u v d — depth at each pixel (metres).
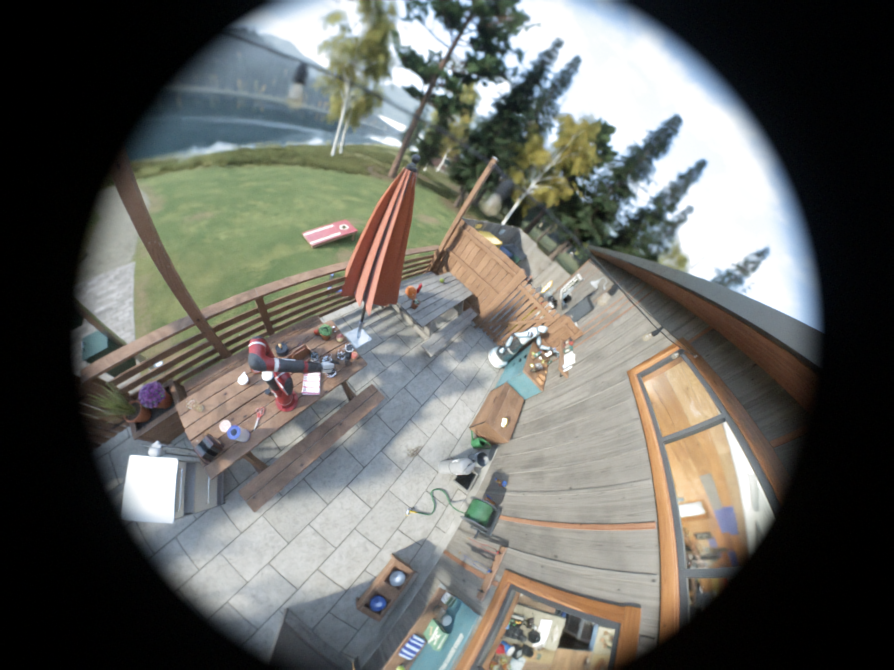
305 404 1.414
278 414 1.237
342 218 4.633
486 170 2.649
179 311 1.402
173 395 0.834
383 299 2.072
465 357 3.848
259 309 1.549
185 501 0.503
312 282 2.992
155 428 0.630
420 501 1.932
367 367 2.697
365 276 1.758
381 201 1.321
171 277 0.594
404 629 0.711
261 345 0.884
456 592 0.937
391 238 1.586
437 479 2.208
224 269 2.099
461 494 2.205
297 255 3.125
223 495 0.920
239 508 0.947
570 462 1.479
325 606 0.748
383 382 2.693
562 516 1.063
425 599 0.980
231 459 0.836
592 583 0.493
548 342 3.772
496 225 5.546
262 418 1.142
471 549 1.336
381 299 2.068
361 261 1.716
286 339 1.877
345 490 1.635
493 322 4.280
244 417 1.056
